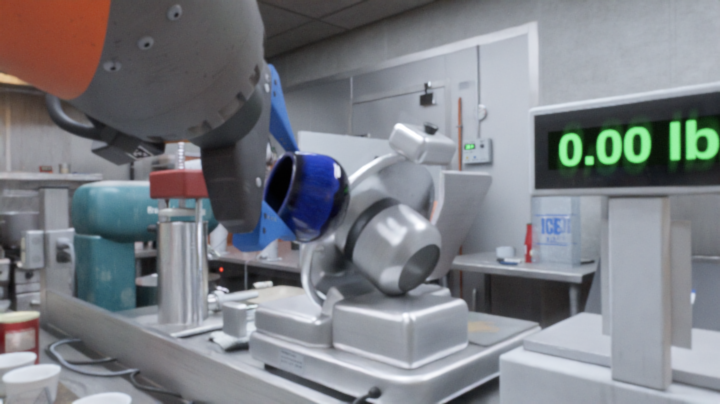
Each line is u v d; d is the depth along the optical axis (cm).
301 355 87.0
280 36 429.1
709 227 198.5
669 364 59.7
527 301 311.3
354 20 392.6
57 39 16.6
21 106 349.6
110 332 107.3
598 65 280.9
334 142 253.3
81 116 376.7
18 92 346.5
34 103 355.2
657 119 57.7
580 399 64.7
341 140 256.6
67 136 369.9
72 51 17.3
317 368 84.3
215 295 140.2
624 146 60.1
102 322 110.5
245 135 30.1
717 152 53.8
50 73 18.2
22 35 16.0
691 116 55.4
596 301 210.5
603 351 68.4
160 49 19.2
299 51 461.8
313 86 448.0
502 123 321.7
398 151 85.0
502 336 91.9
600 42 280.0
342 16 383.7
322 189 40.6
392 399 73.1
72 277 132.2
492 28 326.0
